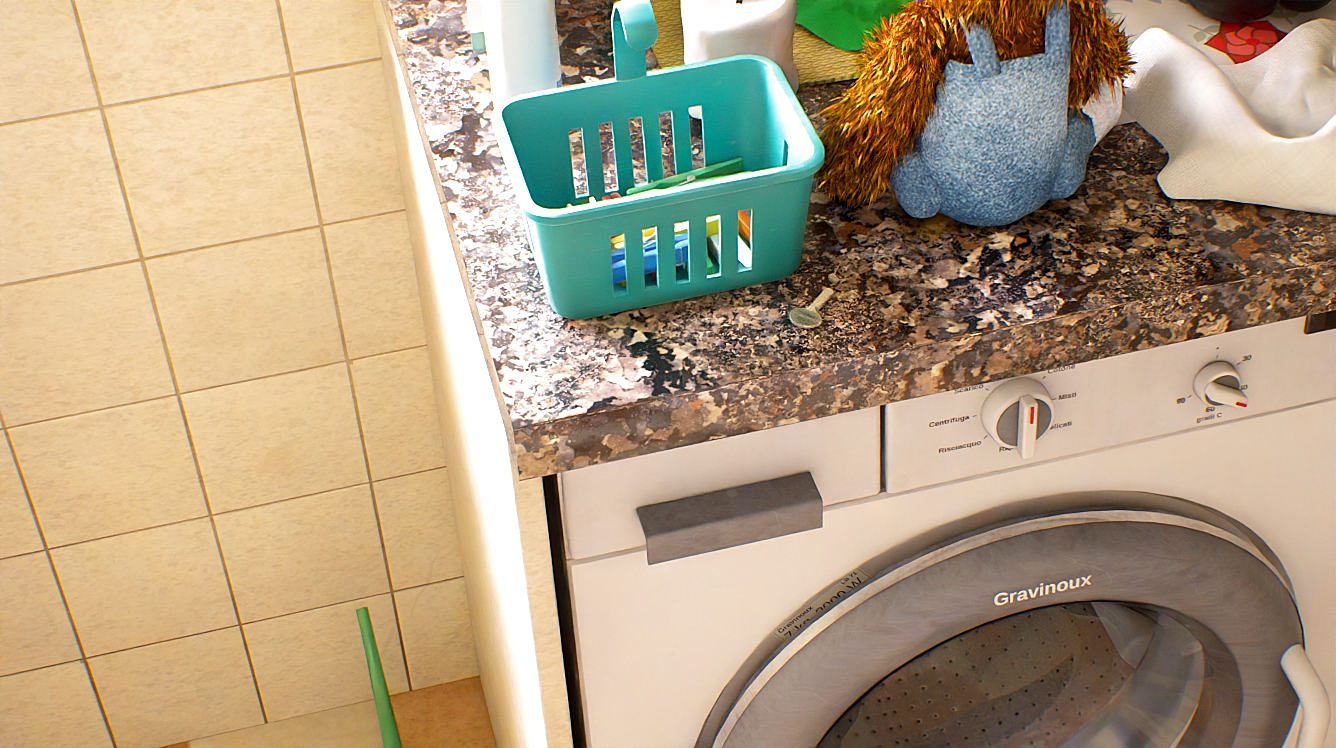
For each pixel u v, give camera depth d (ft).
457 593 6.732
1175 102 4.101
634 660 4.375
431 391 6.158
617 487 4.037
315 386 6.034
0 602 6.257
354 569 6.545
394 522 6.461
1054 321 3.744
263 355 5.914
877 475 4.192
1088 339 3.796
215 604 6.489
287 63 5.336
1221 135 3.912
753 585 4.320
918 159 3.865
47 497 6.044
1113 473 4.384
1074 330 3.771
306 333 5.903
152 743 6.818
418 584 6.663
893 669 4.412
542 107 3.859
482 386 4.107
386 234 5.755
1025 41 3.664
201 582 6.414
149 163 5.418
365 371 6.045
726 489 4.103
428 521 6.495
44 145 5.305
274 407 6.045
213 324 5.800
